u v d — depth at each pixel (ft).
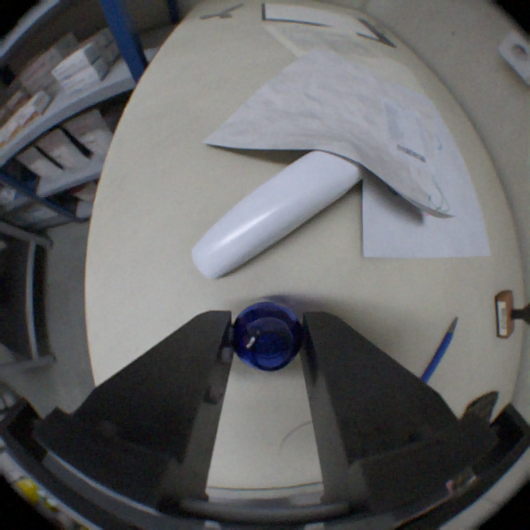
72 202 3.187
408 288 0.503
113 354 0.431
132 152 0.542
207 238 0.407
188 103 0.588
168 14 1.087
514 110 0.345
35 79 0.605
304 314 0.299
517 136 0.411
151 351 0.201
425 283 0.508
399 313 0.489
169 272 0.481
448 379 0.453
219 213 0.514
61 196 3.202
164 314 0.462
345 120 0.591
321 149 0.401
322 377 0.179
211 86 0.610
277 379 0.447
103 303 0.455
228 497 0.323
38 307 3.001
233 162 0.544
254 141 0.502
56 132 1.335
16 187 1.532
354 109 0.611
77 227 3.424
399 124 0.614
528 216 0.487
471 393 0.439
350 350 0.213
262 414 0.427
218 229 0.400
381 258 0.514
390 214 0.526
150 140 0.552
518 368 0.452
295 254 0.504
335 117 0.590
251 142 0.500
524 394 0.328
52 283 3.152
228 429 0.414
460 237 0.545
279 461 0.397
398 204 0.541
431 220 0.546
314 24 0.809
